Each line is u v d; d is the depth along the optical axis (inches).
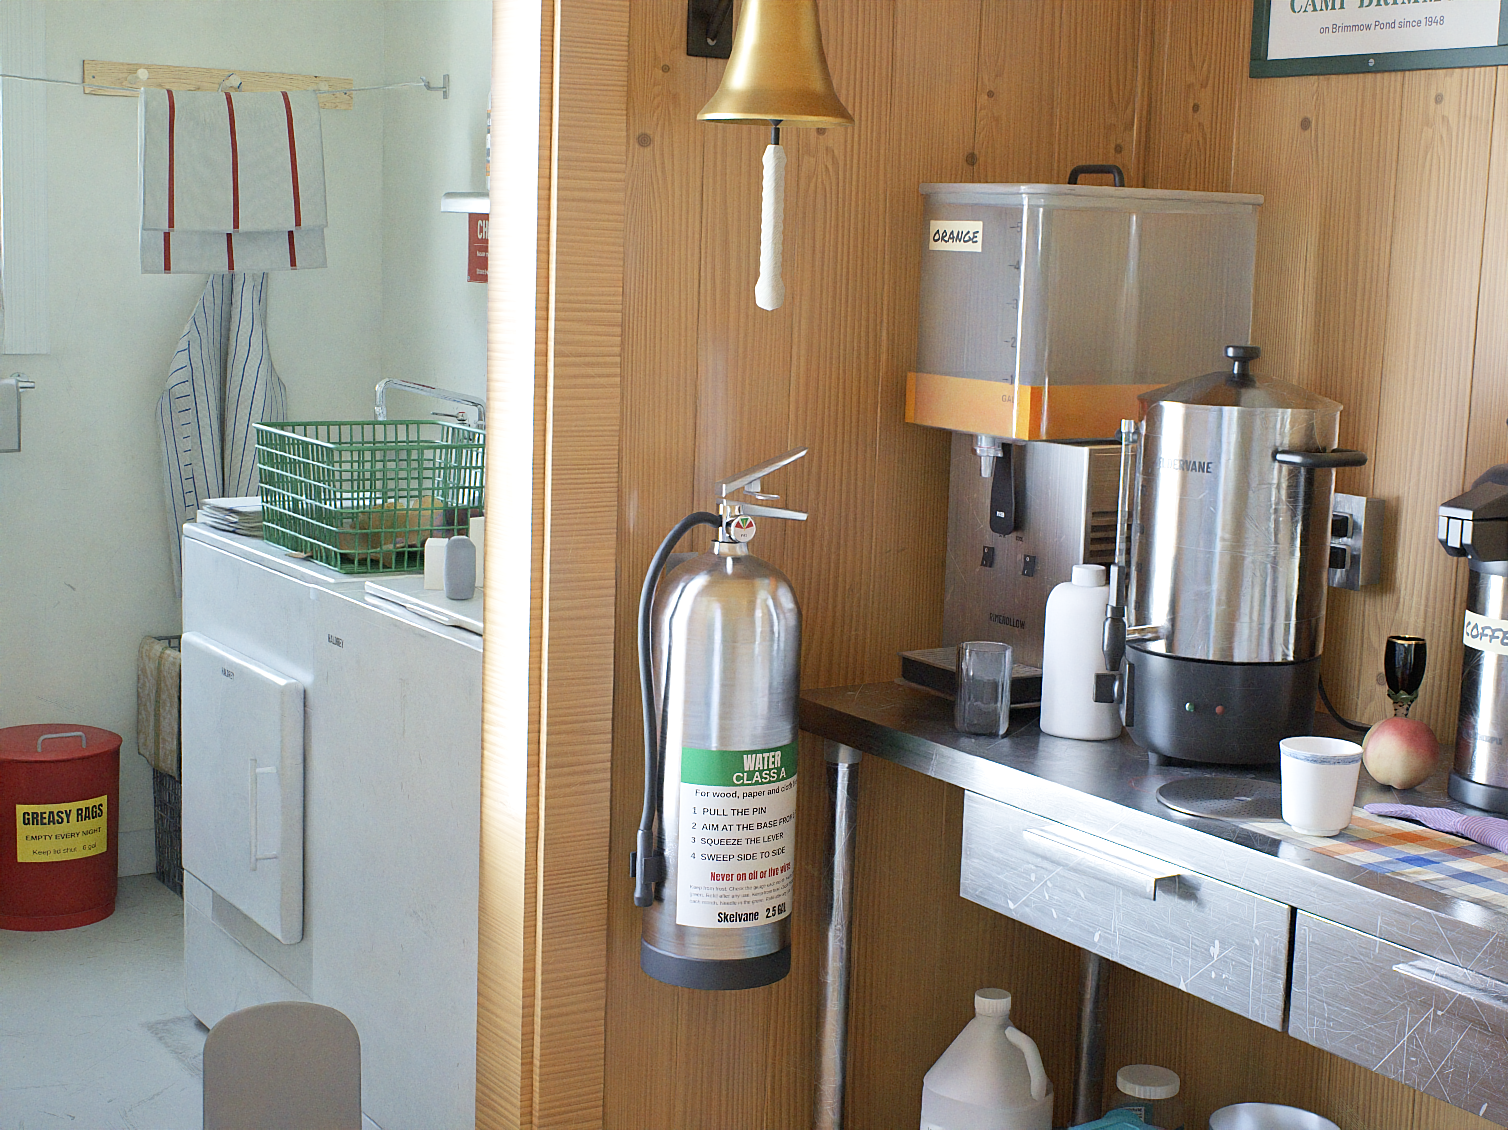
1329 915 81.19
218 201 179.25
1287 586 94.40
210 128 178.19
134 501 193.30
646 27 101.77
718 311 105.99
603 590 104.00
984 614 111.04
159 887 194.23
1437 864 82.95
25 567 189.02
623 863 107.48
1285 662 95.12
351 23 197.81
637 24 101.49
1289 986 83.65
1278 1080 114.66
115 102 187.61
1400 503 106.04
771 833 102.58
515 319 102.34
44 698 191.47
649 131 102.61
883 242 110.61
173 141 176.93
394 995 125.92
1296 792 85.95
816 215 108.23
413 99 195.14
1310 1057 112.73
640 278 103.44
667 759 102.18
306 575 138.33
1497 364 100.97
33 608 189.88
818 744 112.81
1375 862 82.93
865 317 110.66
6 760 178.78
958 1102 106.83
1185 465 94.31
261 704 141.50
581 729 104.41
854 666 113.35
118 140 188.19
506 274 102.86
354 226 200.64
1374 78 106.00
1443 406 103.62
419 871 122.17
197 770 152.38
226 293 194.03
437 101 191.15
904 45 109.62
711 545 102.88
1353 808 90.87
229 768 147.05
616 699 105.96
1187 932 87.64
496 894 107.15
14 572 188.58
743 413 107.56
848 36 107.77
